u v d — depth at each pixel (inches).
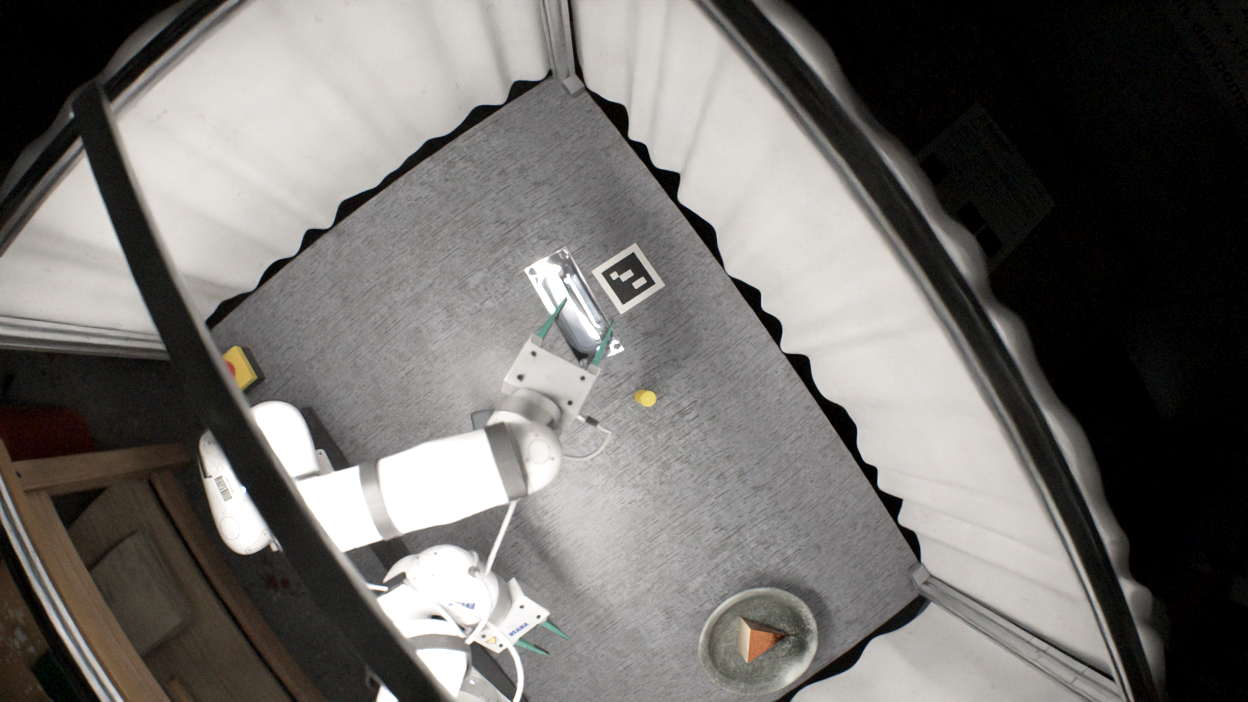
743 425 44.18
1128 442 43.25
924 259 18.41
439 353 44.24
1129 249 36.62
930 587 42.03
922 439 33.40
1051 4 30.85
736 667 42.64
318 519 17.89
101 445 71.69
